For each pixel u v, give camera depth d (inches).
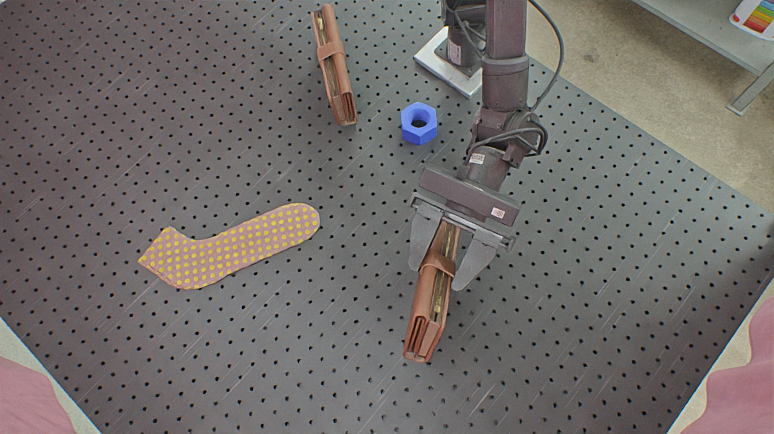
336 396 33.20
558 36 27.36
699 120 77.48
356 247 35.95
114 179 38.39
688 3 74.90
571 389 32.37
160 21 43.05
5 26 43.45
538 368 33.01
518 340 33.47
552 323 33.74
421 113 38.05
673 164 37.11
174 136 39.41
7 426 27.63
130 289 35.57
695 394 64.95
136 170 38.57
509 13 25.39
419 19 42.36
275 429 32.24
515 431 31.69
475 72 39.46
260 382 33.21
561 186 36.88
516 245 35.57
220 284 35.44
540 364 32.93
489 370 33.19
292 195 37.43
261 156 38.57
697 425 30.43
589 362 32.86
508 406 32.18
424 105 37.78
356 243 36.05
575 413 31.90
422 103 37.84
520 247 35.51
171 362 33.84
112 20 43.27
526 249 35.45
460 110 39.23
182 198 37.68
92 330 34.73
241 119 39.68
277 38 42.06
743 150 75.61
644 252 35.07
